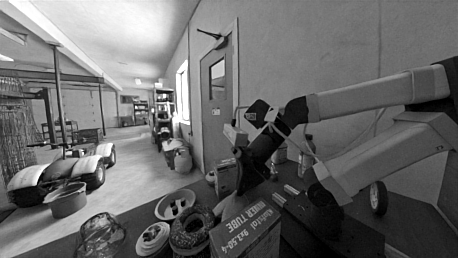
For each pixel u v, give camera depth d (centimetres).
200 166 203.9
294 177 48.7
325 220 21.4
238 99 106.3
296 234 23.3
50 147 312.4
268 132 25.0
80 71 419.8
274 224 17.9
